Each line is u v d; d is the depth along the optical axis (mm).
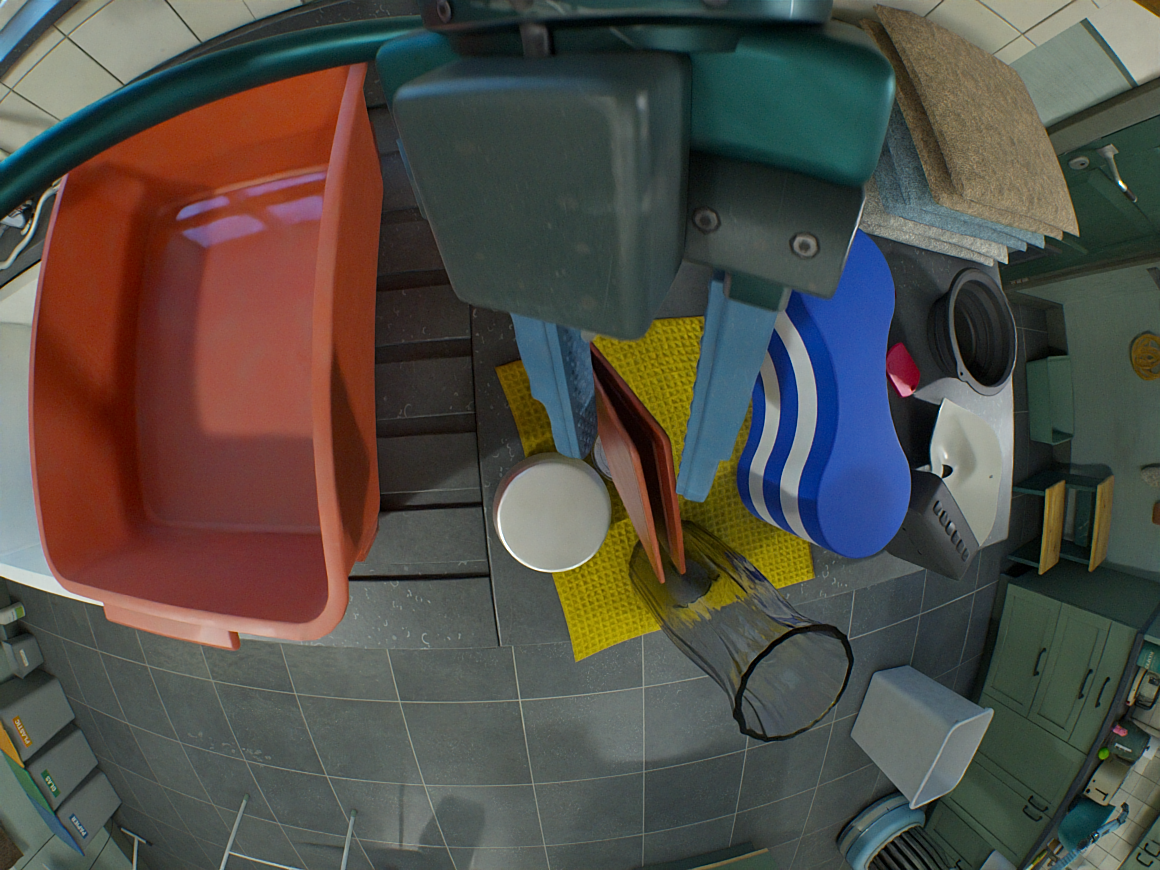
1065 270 961
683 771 1391
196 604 208
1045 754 938
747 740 1413
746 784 1428
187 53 249
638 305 56
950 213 297
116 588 198
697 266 376
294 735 1237
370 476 320
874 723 1349
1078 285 1074
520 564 371
